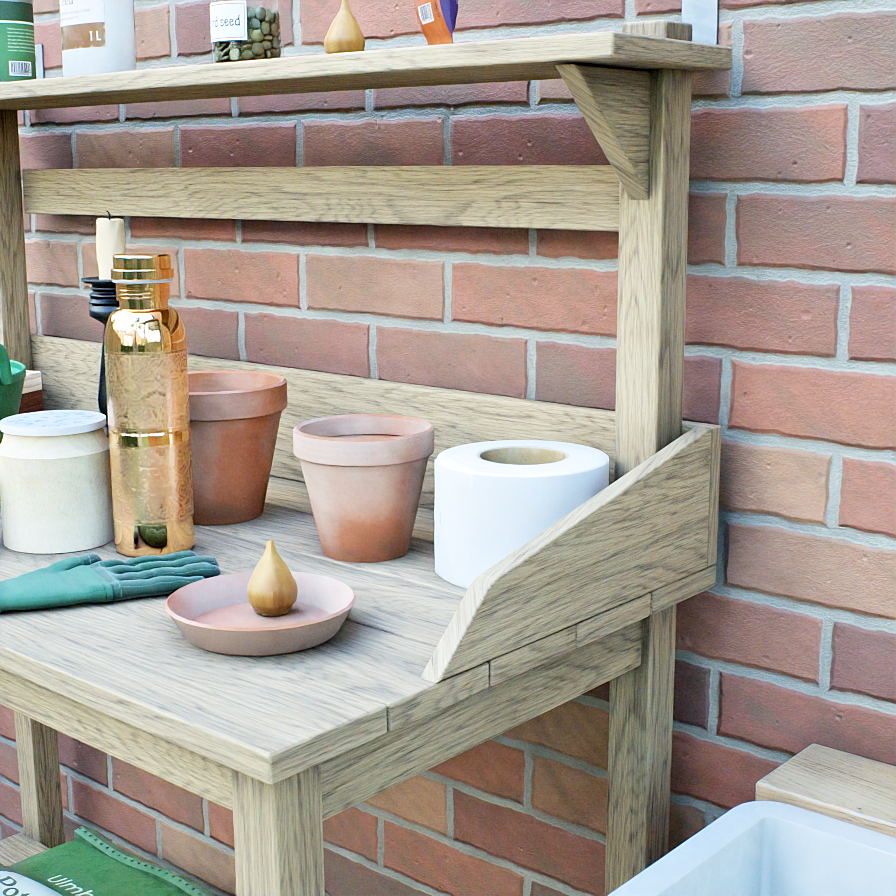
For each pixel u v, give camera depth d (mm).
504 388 1435
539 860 1505
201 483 1388
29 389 1841
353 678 985
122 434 1266
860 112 1138
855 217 1155
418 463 1264
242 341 1698
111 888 1800
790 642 1259
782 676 1270
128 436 1263
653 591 1184
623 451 1236
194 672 996
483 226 1360
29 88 1545
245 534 1373
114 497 1291
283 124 1591
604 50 1042
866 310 1162
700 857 1068
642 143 1159
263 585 1091
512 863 1533
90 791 2094
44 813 2037
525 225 1325
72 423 1309
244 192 1582
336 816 1720
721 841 1093
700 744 1342
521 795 1508
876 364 1163
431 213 1401
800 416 1218
